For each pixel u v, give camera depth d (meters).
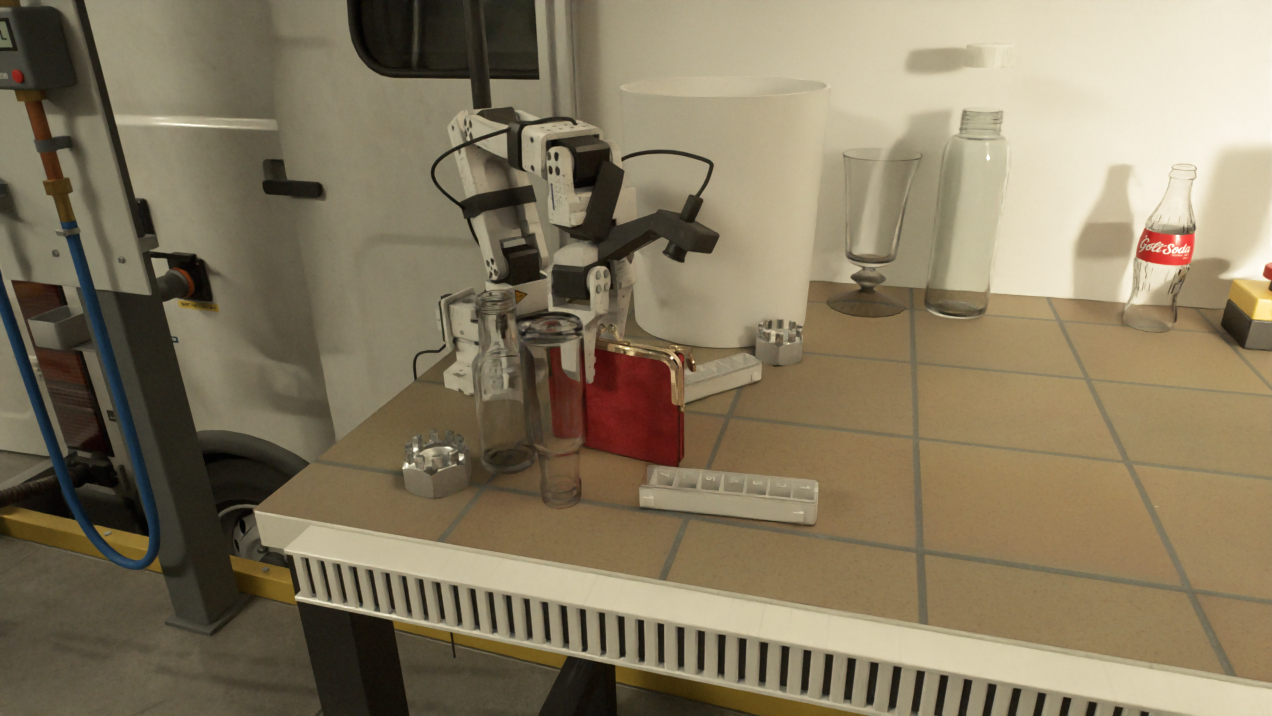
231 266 1.797
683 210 0.563
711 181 0.784
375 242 1.521
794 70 0.969
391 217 1.483
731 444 0.676
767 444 0.675
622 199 0.606
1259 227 0.900
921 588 0.508
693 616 0.493
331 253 1.556
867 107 0.963
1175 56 0.861
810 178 0.822
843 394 0.757
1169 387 0.759
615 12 0.999
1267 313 0.818
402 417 0.729
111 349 1.392
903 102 0.950
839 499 0.599
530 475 0.636
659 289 0.861
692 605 0.501
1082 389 0.758
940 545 0.547
